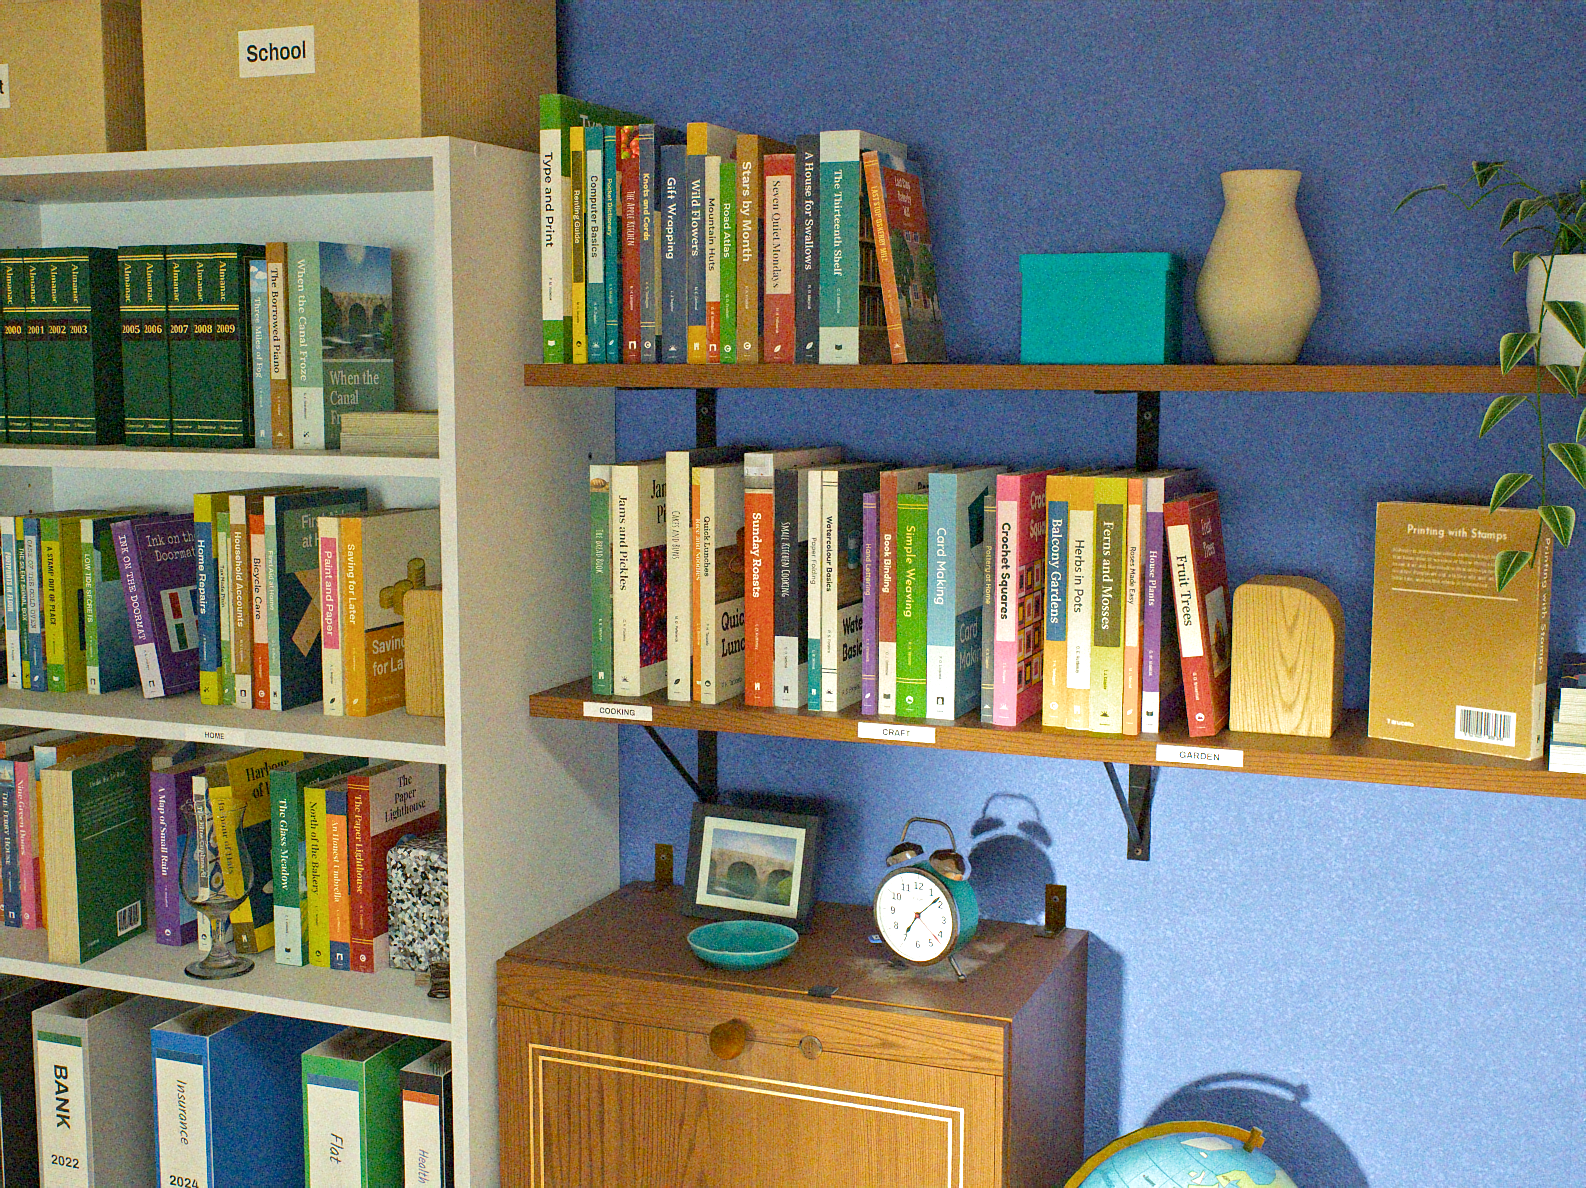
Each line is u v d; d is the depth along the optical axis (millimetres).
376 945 2080
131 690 2204
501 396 1907
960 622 1819
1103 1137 2020
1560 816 1816
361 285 2073
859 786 2078
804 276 1840
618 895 2127
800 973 1858
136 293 2087
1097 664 1748
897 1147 1765
